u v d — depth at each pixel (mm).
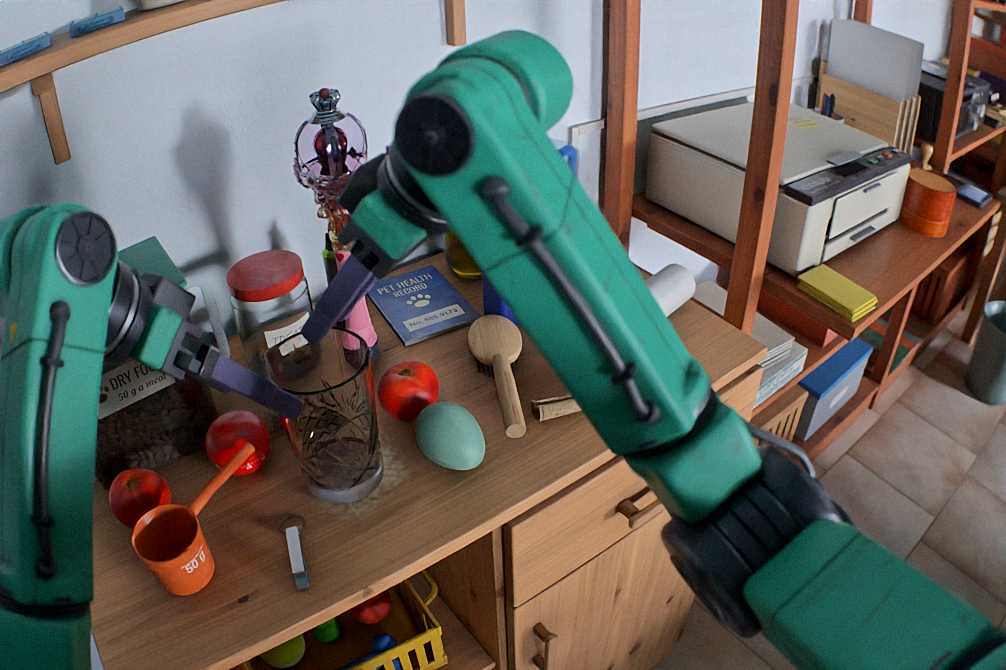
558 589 762
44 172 619
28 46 461
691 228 1098
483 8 860
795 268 953
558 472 664
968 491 1534
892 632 234
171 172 722
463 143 299
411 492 648
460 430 639
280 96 760
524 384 770
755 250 931
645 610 992
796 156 991
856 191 948
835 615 262
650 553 877
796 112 1182
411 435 710
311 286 923
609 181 1131
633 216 1167
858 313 874
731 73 1232
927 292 2128
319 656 834
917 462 1642
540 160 319
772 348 1193
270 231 844
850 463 1665
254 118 755
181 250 778
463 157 303
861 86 1319
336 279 458
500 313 839
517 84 324
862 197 971
